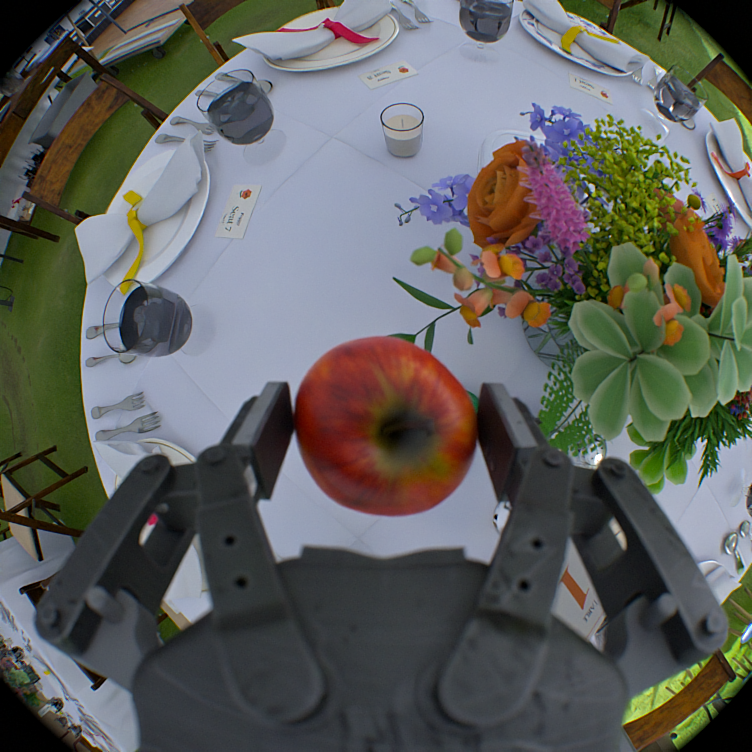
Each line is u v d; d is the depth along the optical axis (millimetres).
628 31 924
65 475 1188
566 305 220
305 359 392
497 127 362
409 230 378
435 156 373
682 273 118
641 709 946
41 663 554
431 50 369
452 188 235
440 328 375
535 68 350
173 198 376
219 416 406
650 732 318
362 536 386
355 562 55
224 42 1250
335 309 388
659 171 118
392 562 55
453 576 51
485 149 300
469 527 371
